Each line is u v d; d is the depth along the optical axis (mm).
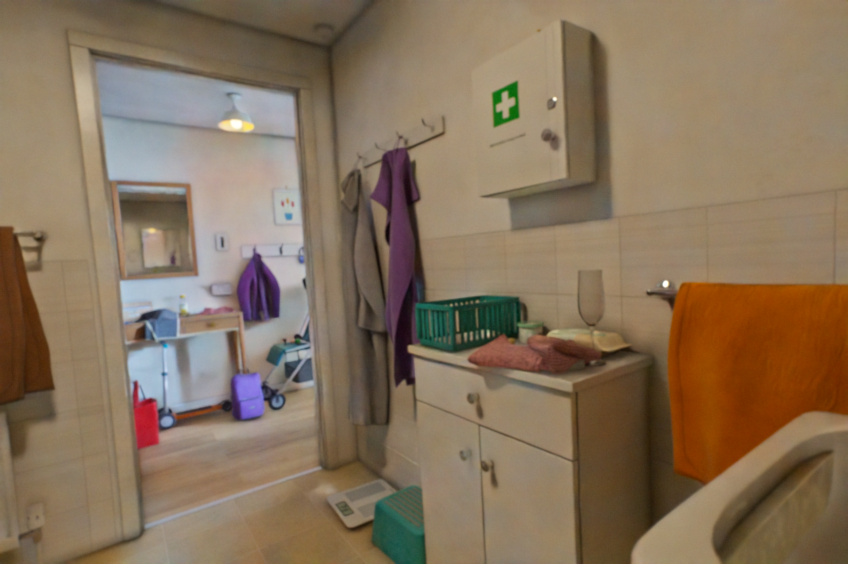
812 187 797
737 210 889
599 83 1113
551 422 939
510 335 1345
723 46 889
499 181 1251
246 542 1807
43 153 1699
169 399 3445
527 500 1016
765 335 782
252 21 2072
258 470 2450
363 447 2432
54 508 1742
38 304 1697
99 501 1822
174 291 3447
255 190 3784
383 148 1968
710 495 480
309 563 1656
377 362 2129
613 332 1104
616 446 992
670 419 1036
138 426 2842
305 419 3236
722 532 448
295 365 3893
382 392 2110
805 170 803
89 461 1799
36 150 1688
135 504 1885
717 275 929
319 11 2021
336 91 2334
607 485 975
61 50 1725
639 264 1065
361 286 1995
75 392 1767
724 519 456
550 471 953
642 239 1054
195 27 1986
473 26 1460
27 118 1672
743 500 491
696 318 874
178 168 3443
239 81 2119
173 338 3163
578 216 1198
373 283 2015
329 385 2388
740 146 879
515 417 1026
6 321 1523
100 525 1827
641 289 1067
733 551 435
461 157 1567
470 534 1204
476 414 1140
